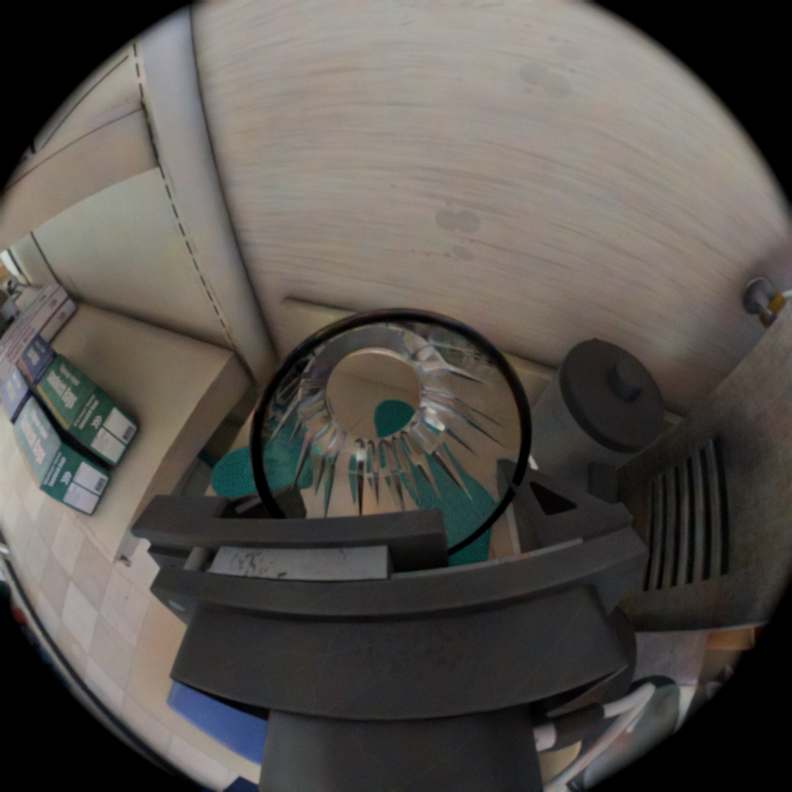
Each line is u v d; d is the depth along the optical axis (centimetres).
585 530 7.4
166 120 16.3
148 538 6.3
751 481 10.2
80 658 57.5
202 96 17.9
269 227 31.7
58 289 46.6
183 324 45.5
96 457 32.9
